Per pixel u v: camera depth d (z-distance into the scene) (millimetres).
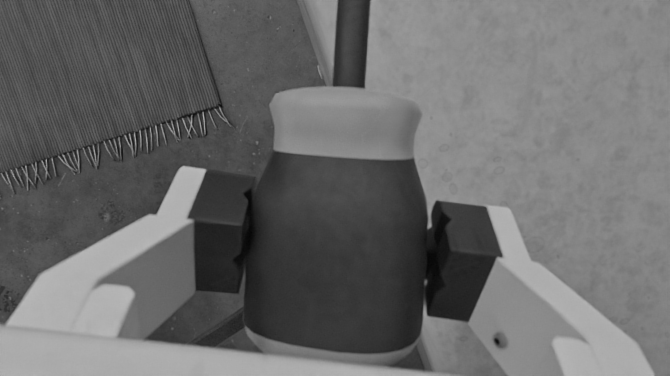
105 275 74
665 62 197
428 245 107
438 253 98
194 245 92
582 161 201
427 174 201
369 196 85
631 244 205
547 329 83
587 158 201
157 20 1014
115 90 1029
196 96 1030
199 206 91
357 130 86
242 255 98
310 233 86
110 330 67
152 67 1024
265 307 90
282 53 1028
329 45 201
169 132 1045
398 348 88
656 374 211
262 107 1040
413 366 1106
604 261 206
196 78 1026
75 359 55
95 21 1013
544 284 86
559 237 204
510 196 202
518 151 200
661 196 203
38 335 57
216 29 1022
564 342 75
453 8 194
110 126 1037
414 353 1103
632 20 195
